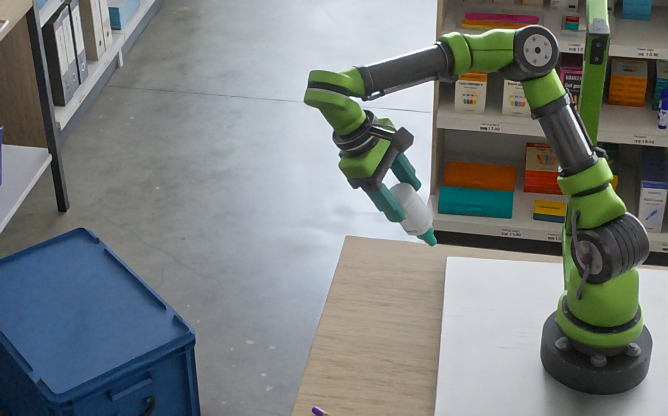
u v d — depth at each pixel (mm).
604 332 1836
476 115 3642
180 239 3885
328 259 3784
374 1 5323
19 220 3989
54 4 4129
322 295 3637
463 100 3629
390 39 5018
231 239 3880
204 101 4619
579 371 1857
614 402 1857
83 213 4016
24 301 3128
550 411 1843
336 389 1916
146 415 3017
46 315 3080
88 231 3358
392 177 4161
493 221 3728
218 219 3973
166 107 4586
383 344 2003
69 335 3014
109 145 4367
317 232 3904
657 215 3629
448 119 3634
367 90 1689
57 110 4299
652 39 3460
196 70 4826
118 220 3979
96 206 4048
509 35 1752
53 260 3271
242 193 4097
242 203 4047
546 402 1859
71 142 4389
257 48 4973
